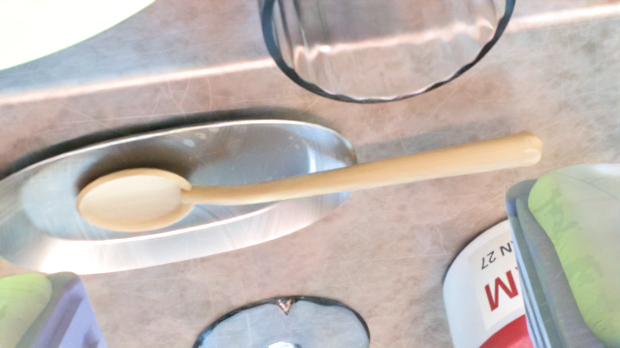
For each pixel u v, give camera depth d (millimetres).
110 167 366
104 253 391
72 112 348
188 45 352
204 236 396
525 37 363
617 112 400
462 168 373
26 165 361
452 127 388
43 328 88
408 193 410
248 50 350
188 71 346
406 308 465
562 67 377
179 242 395
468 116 386
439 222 426
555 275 78
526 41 364
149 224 382
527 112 390
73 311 93
